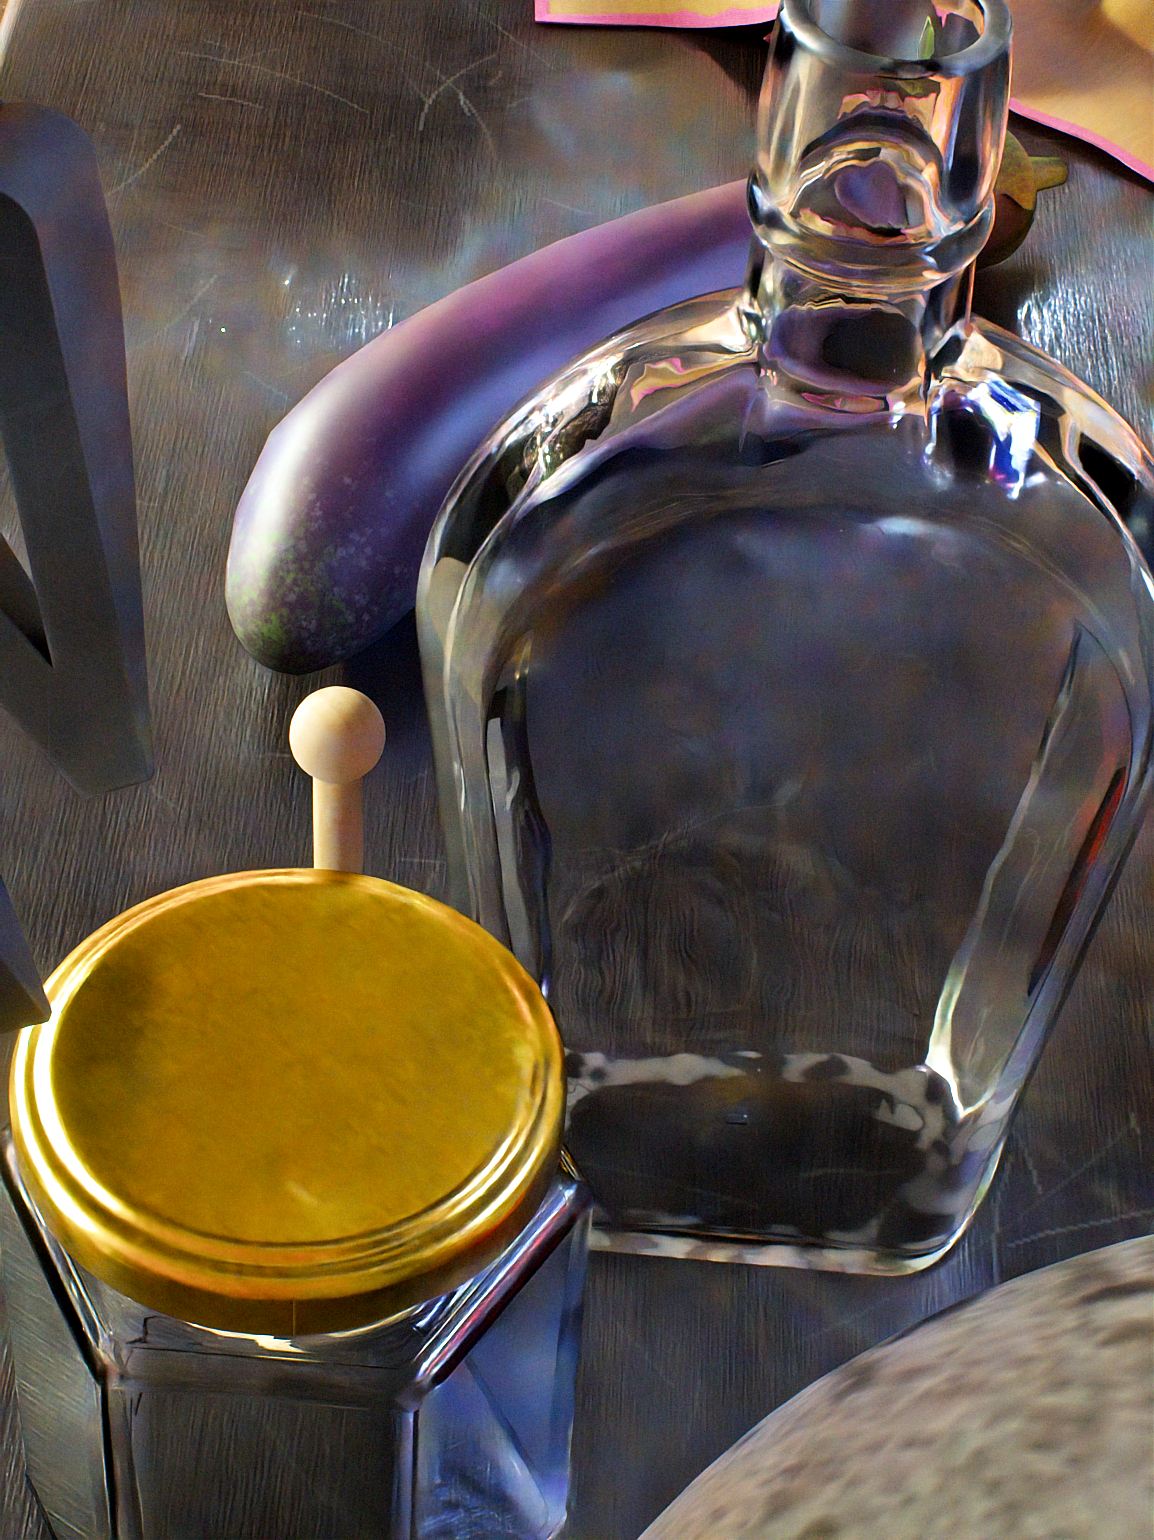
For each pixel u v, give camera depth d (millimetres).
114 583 373
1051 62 730
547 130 701
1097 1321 245
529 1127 376
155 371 633
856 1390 258
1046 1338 246
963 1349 252
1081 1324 245
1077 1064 517
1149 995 529
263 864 539
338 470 552
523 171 689
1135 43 731
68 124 359
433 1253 364
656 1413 465
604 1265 483
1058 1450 229
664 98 713
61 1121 372
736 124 707
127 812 546
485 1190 369
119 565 374
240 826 545
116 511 372
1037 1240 491
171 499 605
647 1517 452
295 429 560
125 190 676
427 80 713
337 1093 377
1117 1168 502
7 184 347
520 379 568
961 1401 243
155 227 667
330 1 734
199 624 581
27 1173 372
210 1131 372
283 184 681
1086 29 735
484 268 663
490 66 718
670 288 593
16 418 362
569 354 575
